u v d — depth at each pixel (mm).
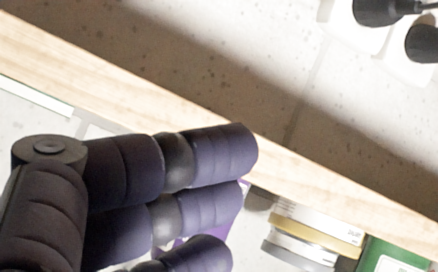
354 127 717
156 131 400
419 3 611
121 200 151
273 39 648
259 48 641
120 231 163
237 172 170
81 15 549
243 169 170
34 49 356
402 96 747
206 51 613
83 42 553
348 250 543
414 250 532
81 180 140
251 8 630
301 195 462
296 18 658
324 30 672
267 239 573
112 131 578
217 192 180
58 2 537
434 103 777
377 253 634
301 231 540
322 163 701
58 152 143
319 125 692
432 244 542
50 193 126
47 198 123
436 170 796
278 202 574
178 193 176
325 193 473
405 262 633
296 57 665
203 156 162
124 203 154
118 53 570
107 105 382
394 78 737
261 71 646
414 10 610
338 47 690
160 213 171
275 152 446
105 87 379
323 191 472
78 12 547
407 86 749
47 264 106
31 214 117
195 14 602
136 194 153
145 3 576
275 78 655
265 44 644
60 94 367
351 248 545
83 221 131
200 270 180
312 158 693
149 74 588
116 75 382
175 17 592
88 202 146
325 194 473
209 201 178
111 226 163
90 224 160
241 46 631
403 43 707
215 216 180
